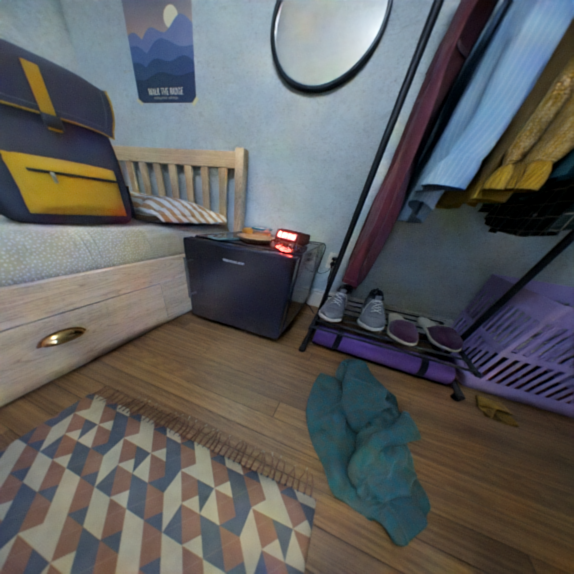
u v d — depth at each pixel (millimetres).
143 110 1024
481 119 335
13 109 418
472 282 912
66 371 614
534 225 510
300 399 627
